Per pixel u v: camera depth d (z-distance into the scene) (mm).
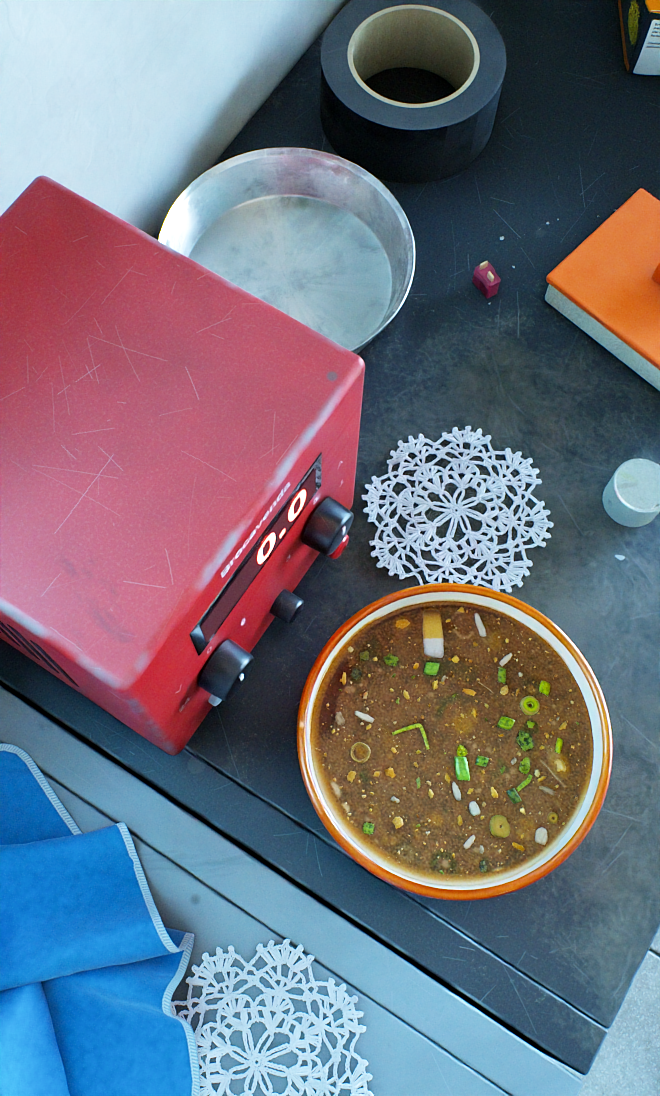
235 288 446
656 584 577
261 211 649
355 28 653
